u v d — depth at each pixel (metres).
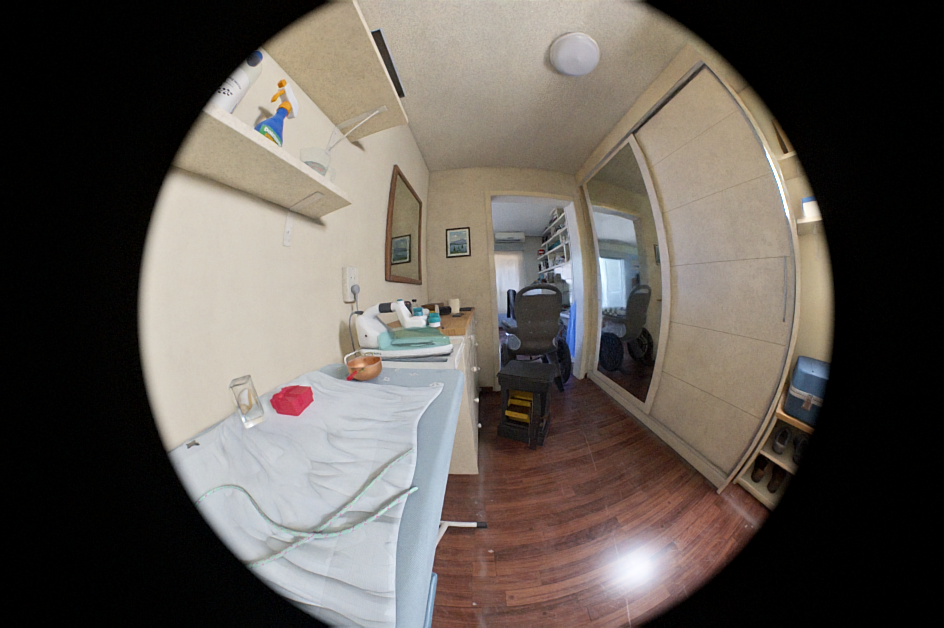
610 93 0.415
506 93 0.599
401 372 0.322
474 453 0.735
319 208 0.297
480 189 1.551
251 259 0.157
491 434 1.123
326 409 0.163
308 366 0.330
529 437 0.790
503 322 1.823
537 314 1.579
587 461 0.723
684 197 0.466
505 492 0.622
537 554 0.266
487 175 1.531
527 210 3.717
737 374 0.259
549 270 4.145
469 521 0.454
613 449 0.743
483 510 0.517
